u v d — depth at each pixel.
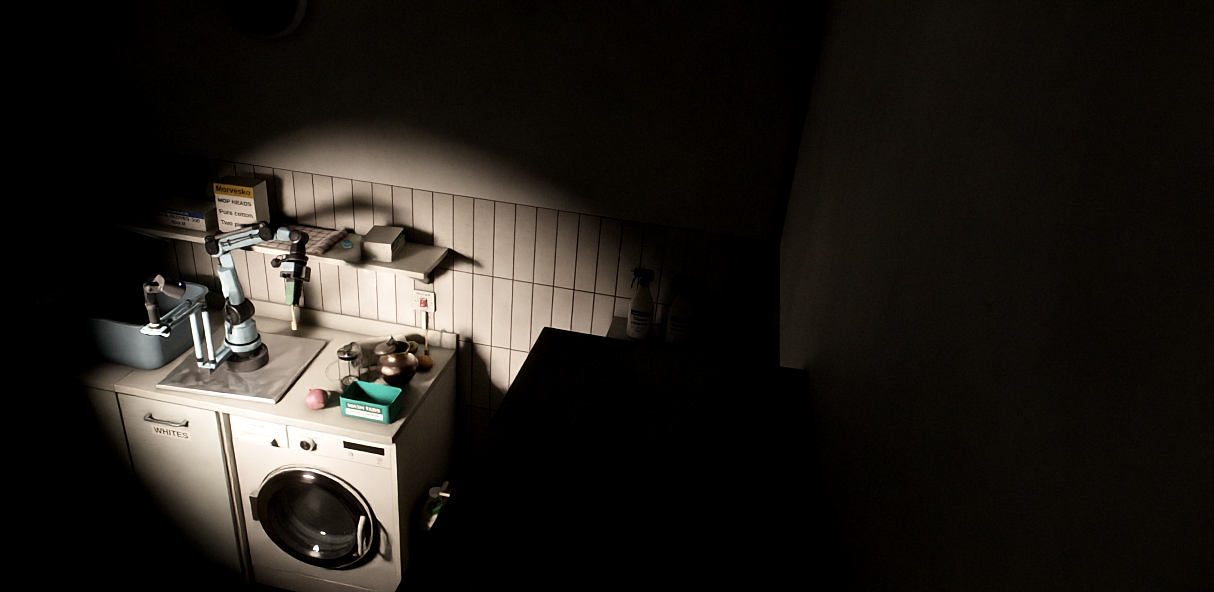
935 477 0.610
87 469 3.009
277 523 2.974
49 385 2.855
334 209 3.032
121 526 3.115
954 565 0.537
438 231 2.992
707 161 2.697
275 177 3.017
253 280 3.240
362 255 2.853
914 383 0.716
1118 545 0.342
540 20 2.596
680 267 2.879
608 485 1.177
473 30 2.648
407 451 2.830
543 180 2.832
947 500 0.574
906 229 0.849
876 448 0.821
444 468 3.293
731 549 1.082
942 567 0.561
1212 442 0.291
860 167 1.237
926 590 0.587
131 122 3.029
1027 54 0.559
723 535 1.105
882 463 0.785
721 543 1.091
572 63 2.637
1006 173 0.563
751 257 2.814
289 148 2.957
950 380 0.613
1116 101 0.412
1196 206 0.325
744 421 1.352
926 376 0.681
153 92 2.958
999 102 0.604
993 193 0.584
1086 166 0.435
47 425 2.946
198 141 3.012
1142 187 0.371
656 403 1.377
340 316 3.222
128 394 2.809
